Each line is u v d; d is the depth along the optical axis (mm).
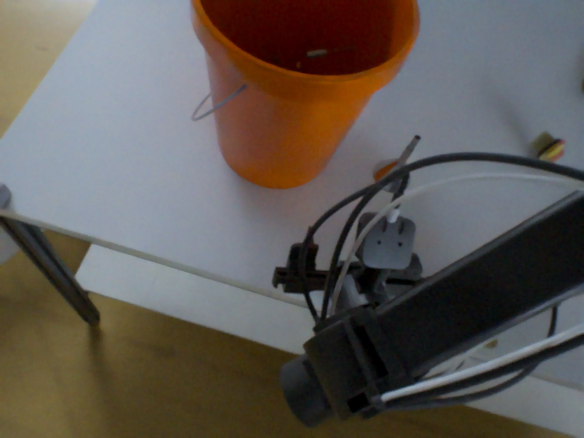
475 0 1009
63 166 678
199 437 1178
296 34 693
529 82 915
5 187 628
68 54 773
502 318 282
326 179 738
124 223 652
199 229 666
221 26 620
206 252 651
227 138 639
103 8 832
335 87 465
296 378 410
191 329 1297
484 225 744
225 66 479
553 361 656
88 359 1222
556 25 1013
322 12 656
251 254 660
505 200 773
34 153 681
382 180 319
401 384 301
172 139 728
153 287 1103
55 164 678
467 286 294
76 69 761
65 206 651
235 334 1082
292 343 1093
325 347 329
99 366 1218
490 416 1313
